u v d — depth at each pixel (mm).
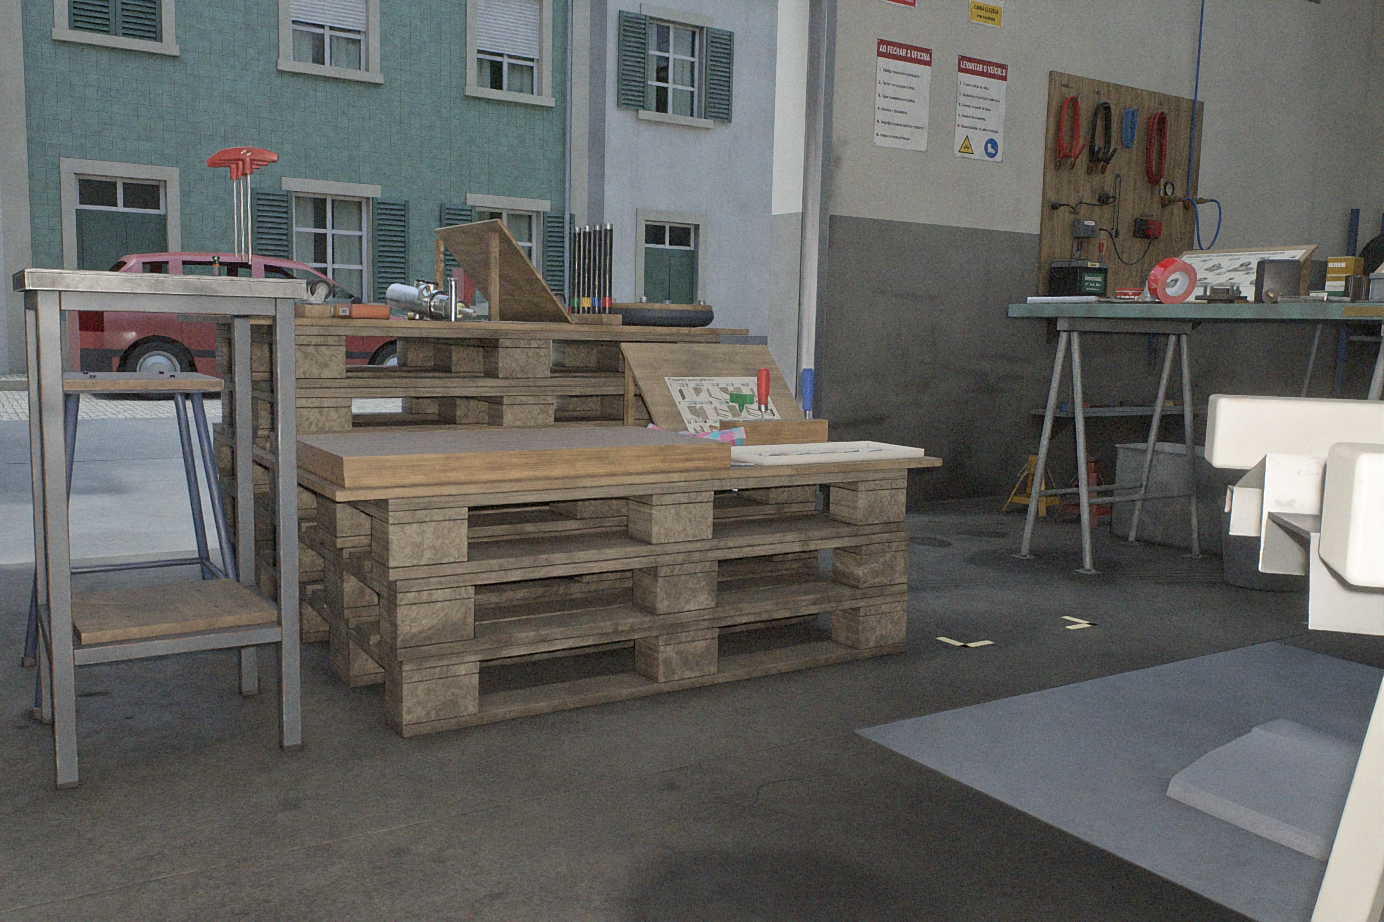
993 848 1682
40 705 2116
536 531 2517
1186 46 5694
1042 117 5213
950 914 1488
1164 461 4180
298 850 1620
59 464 1751
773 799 1837
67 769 1805
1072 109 5285
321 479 2088
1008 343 5260
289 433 1928
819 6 4482
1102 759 2049
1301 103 6262
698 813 1777
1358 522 429
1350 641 2905
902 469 2633
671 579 2323
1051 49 5195
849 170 4659
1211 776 1885
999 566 3732
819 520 2639
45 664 2076
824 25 4467
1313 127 6347
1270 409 805
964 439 5178
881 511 2612
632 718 2199
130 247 14125
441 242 3318
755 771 1952
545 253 16864
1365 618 483
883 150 4741
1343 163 6543
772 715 2237
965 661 2639
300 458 2223
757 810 1793
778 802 1826
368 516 2314
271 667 2460
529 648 2179
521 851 1634
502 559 2124
